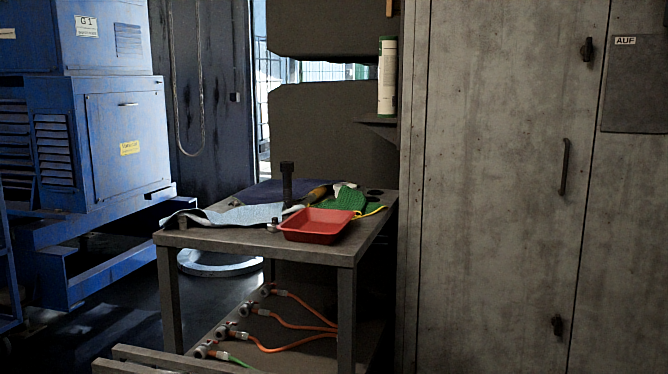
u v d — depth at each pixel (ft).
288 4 5.770
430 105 4.555
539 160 4.377
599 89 4.123
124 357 3.867
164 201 11.453
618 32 3.996
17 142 8.424
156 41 13.843
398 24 5.406
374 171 5.835
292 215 4.041
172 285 4.055
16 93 8.678
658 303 4.343
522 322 4.734
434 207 4.749
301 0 5.702
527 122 4.339
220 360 4.392
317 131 5.966
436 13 4.370
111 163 8.732
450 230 4.750
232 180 14.073
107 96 8.533
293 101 5.989
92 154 8.294
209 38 13.344
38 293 7.931
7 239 6.824
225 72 13.418
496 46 4.282
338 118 5.847
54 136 8.071
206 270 10.066
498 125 4.416
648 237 4.254
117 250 11.614
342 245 3.673
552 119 4.274
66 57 7.908
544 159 4.362
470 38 4.330
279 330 4.906
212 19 13.199
